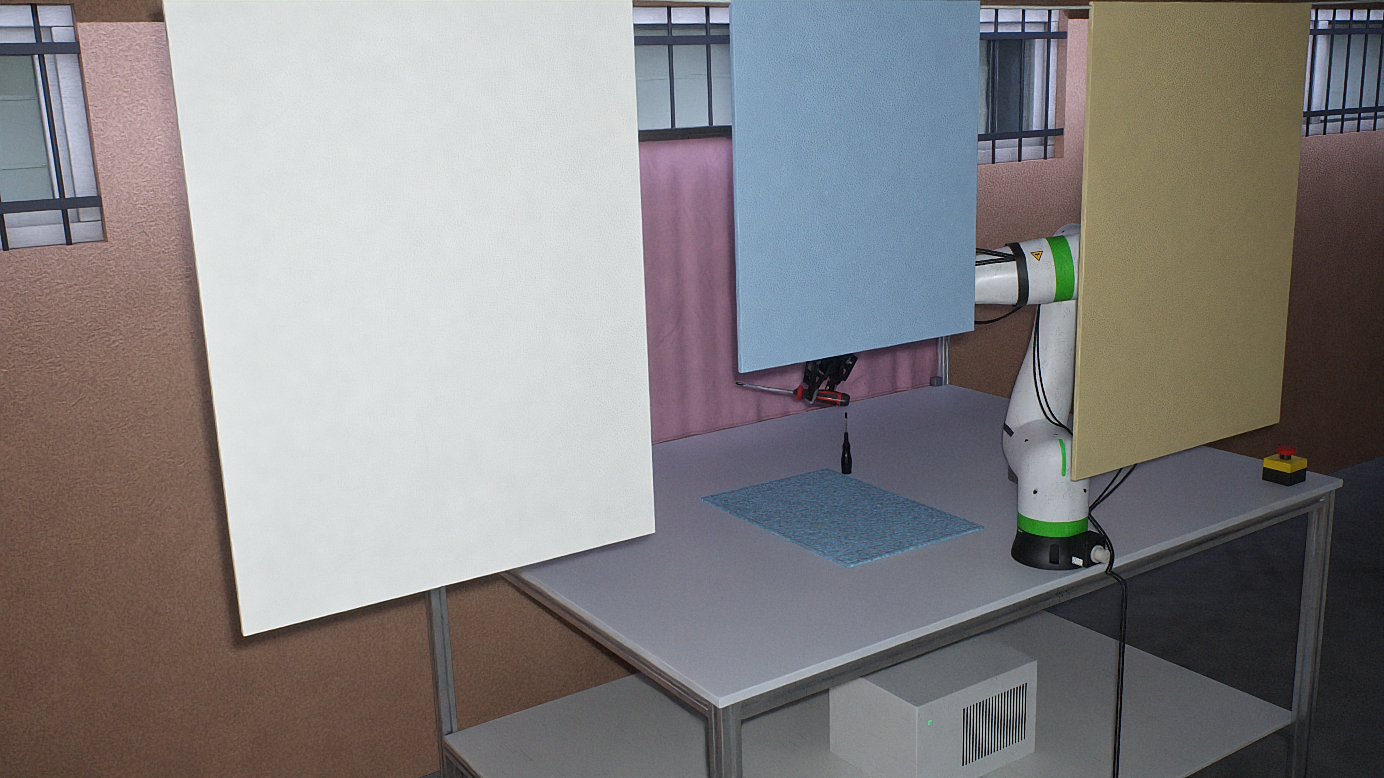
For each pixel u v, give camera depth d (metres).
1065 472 2.427
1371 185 5.448
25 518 2.767
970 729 2.846
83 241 2.769
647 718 3.216
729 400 3.551
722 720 2.024
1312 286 5.339
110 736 2.950
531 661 3.547
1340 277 5.444
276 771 3.190
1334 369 5.548
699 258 3.404
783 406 3.665
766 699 2.081
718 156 3.385
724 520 2.811
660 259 3.342
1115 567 2.532
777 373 3.629
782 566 2.533
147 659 2.965
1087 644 3.545
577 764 3.009
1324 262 5.357
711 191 3.394
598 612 2.342
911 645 2.253
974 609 2.302
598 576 2.515
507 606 3.472
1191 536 2.643
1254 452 5.324
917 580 2.440
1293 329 5.319
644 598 2.399
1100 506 2.817
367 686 3.286
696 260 3.400
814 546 2.624
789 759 2.999
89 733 2.923
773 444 3.384
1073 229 2.473
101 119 2.709
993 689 2.867
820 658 2.126
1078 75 4.333
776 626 2.256
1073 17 4.269
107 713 2.937
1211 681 3.308
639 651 2.198
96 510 2.845
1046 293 2.363
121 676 2.940
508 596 3.469
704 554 2.612
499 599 3.455
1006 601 2.347
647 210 3.289
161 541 2.935
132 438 2.859
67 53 2.655
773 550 2.621
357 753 3.304
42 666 2.841
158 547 2.933
